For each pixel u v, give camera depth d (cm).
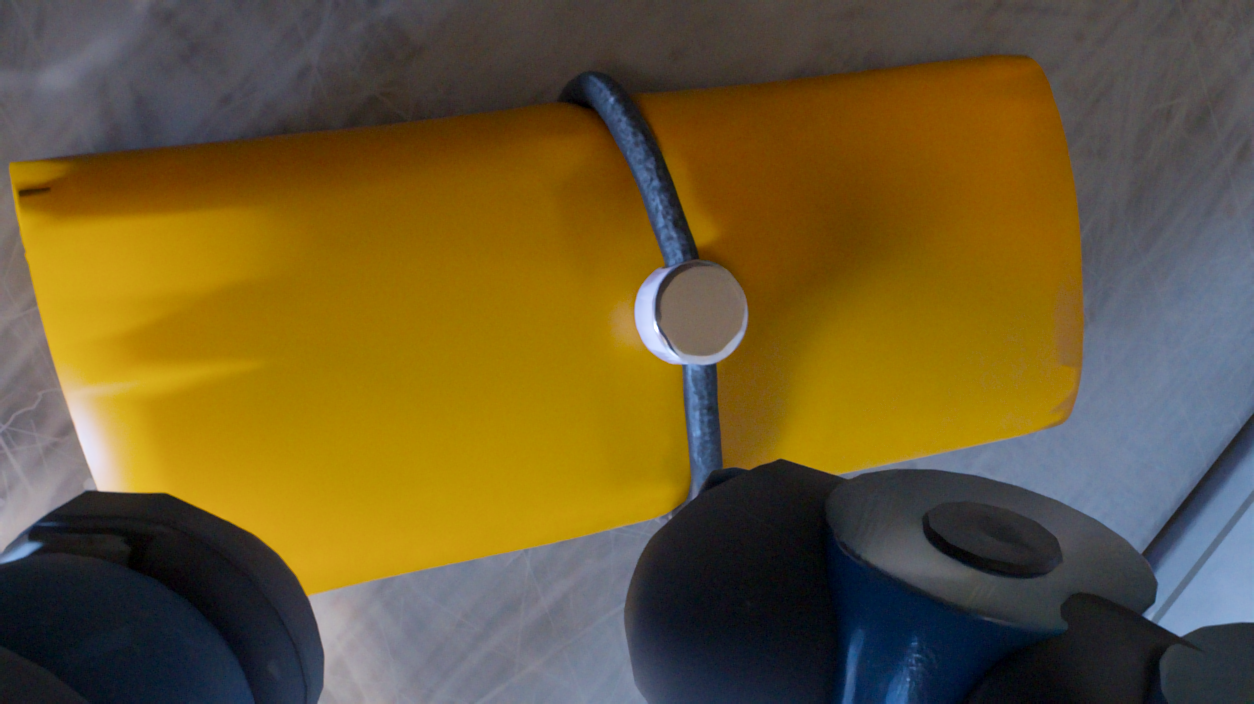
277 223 15.1
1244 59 24.8
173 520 9.5
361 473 15.9
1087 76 23.5
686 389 17.1
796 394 18.4
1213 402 26.1
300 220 15.2
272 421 15.2
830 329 18.3
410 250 15.7
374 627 20.4
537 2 19.5
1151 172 24.5
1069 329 21.1
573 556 21.5
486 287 16.0
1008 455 24.5
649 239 16.9
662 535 8.9
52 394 18.0
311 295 15.2
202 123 18.1
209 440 15.0
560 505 17.5
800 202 17.8
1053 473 24.9
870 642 8.0
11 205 17.4
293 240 15.2
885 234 18.5
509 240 16.1
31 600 8.4
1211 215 25.2
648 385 17.3
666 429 17.7
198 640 8.9
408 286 15.6
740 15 20.8
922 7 22.0
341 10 18.5
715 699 8.4
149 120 17.8
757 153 17.6
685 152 17.3
